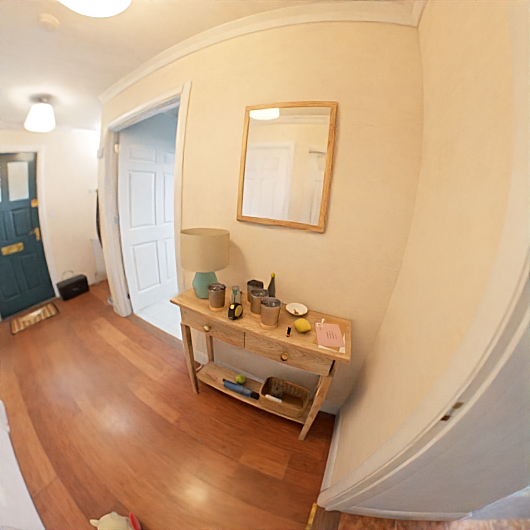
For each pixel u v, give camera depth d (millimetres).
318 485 698
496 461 207
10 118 711
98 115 1456
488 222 240
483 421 217
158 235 2141
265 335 770
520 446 170
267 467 802
